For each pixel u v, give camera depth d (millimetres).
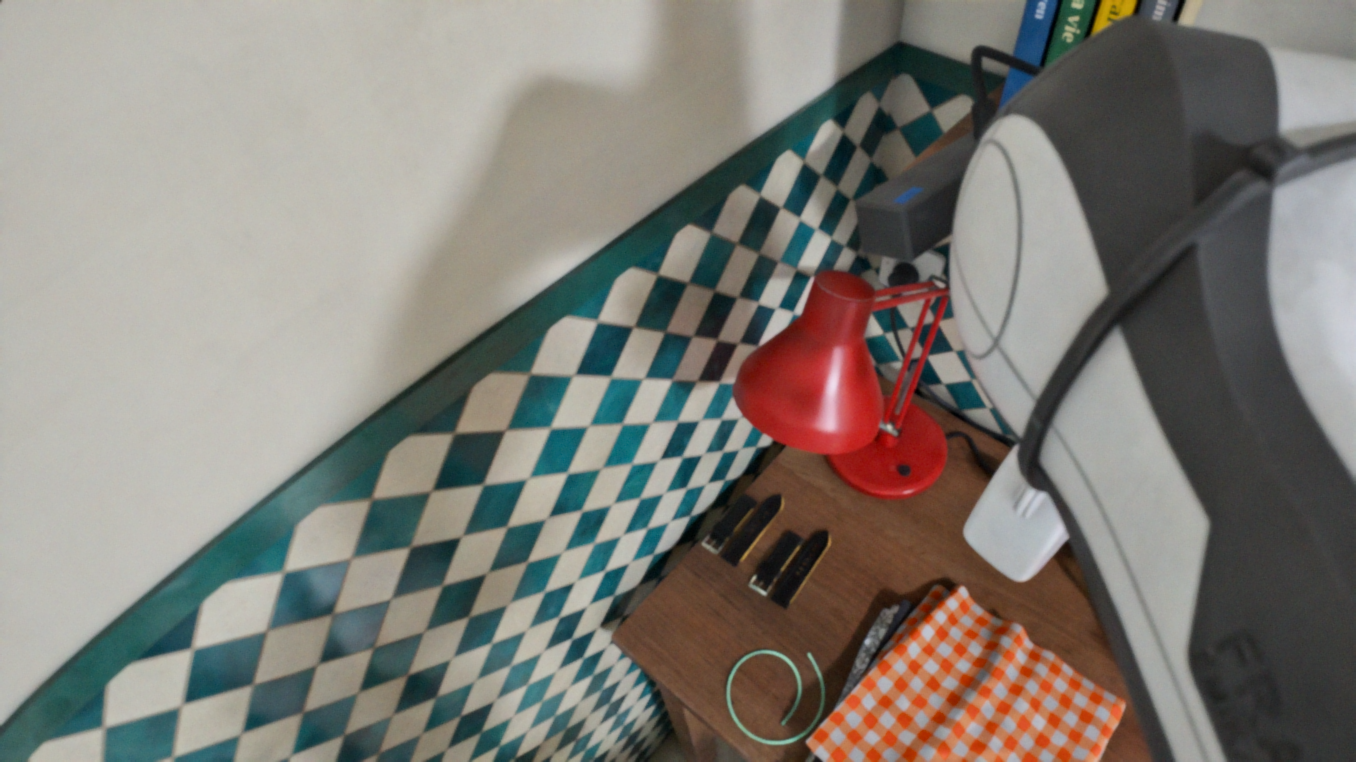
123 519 328
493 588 641
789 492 954
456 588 595
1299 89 114
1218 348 98
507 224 443
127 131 253
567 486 655
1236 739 89
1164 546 105
